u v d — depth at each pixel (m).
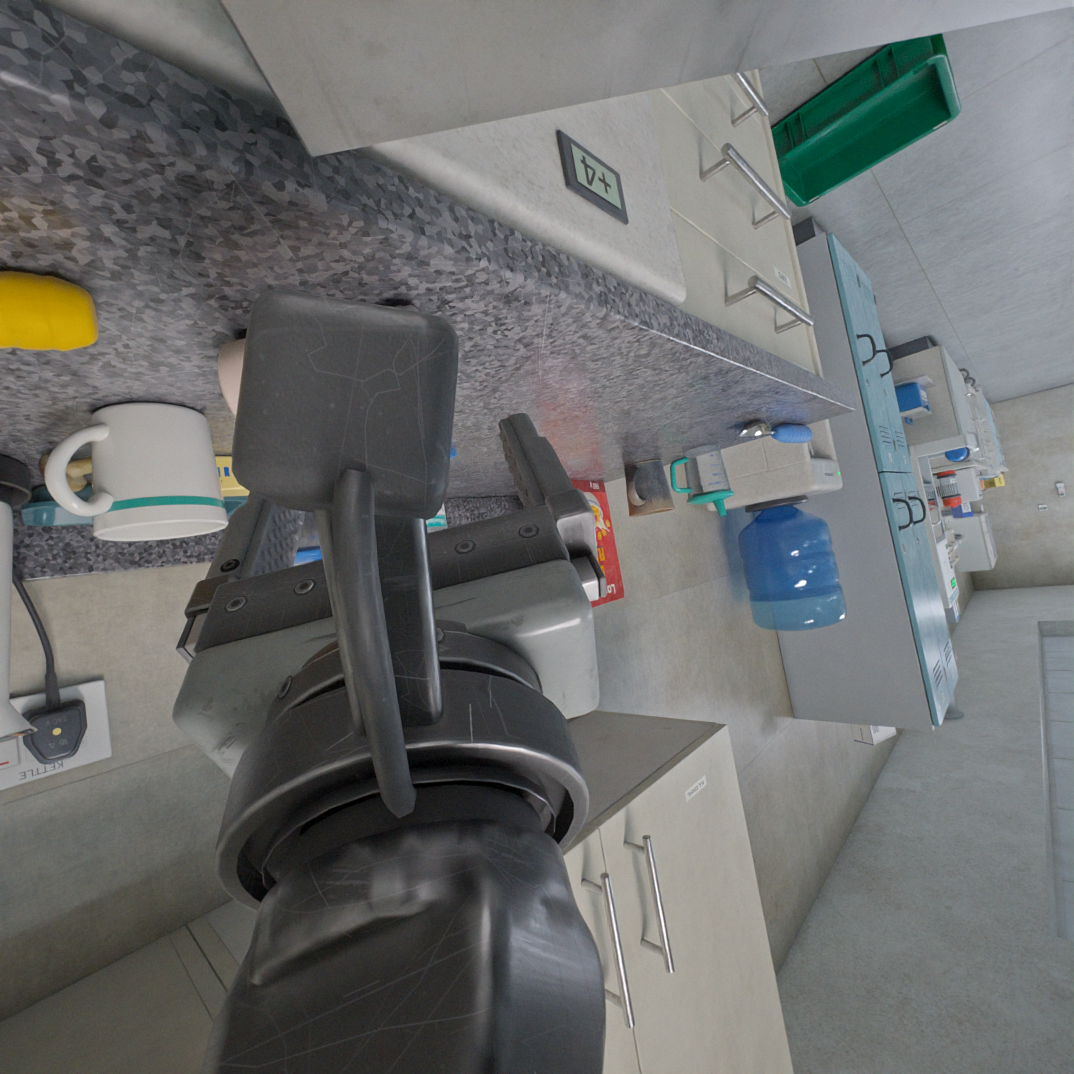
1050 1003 1.344
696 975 0.765
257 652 0.096
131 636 0.624
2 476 0.385
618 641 1.294
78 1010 0.500
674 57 0.173
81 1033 0.470
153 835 0.607
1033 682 3.481
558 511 0.128
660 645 1.423
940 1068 1.236
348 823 0.068
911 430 3.501
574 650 0.099
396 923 0.058
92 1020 0.483
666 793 0.789
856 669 1.820
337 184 0.202
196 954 0.554
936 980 1.462
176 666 0.650
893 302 2.750
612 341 0.374
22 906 0.526
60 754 0.533
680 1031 0.719
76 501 0.309
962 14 0.175
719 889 0.846
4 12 0.138
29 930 0.527
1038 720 2.923
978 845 1.985
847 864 2.003
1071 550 6.281
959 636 4.888
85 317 0.210
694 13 0.160
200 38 0.183
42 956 0.530
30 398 0.311
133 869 0.590
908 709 1.721
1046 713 3.321
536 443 0.158
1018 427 6.534
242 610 0.107
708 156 0.632
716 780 0.897
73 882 0.555
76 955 0.547
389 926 0.058
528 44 0.161
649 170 0.427
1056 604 5.470
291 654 0.094
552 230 0.320
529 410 0.507
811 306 1.841
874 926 1.686
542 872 0.067
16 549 0.553
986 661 4.060
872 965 1.544
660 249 0.417
